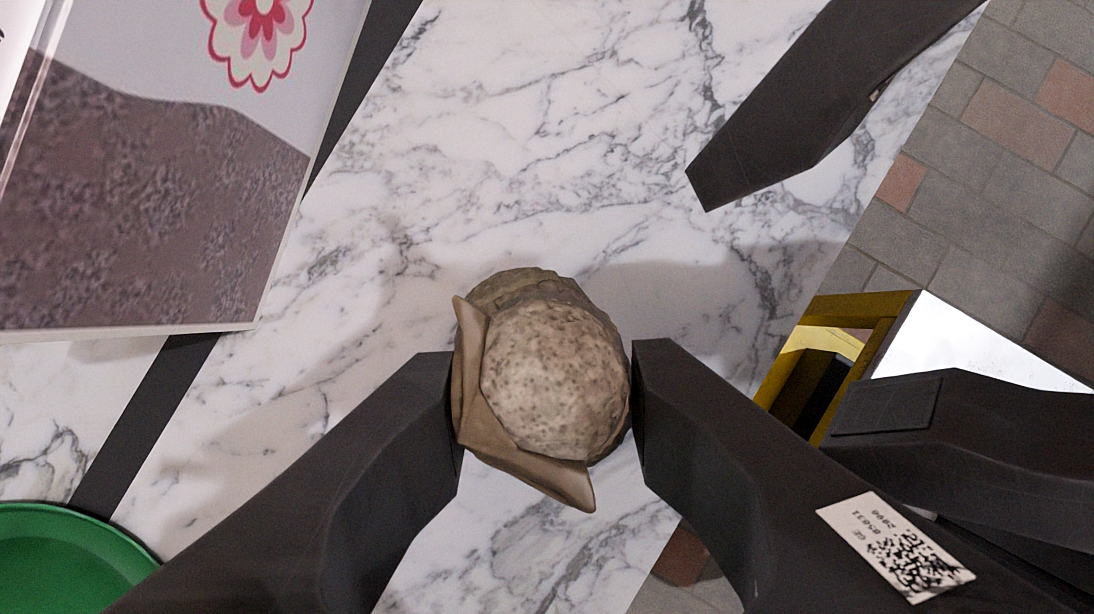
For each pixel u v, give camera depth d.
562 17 0.370
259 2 0.267
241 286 0.334
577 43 0.370
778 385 0.914
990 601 0.069
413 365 0.129
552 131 0.369
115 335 0.249
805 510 0.084
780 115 0.090
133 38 0.208
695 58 0.369
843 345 0.915
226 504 0.366
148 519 0.366
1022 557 0.467
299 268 0.368
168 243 0.262
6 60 0.173
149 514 0.366
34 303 0.205
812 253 0.366
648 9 0.370
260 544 0.084
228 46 0.257
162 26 0.218
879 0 0.077
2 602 0.323
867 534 0.079
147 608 0.075
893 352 0.593
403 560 0.364
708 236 0.367
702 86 0.369
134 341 0.368
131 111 0.218
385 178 0.369
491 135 0.369
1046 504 0.089
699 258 0.367
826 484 0.088
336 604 0.084
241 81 0.273
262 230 0.336
